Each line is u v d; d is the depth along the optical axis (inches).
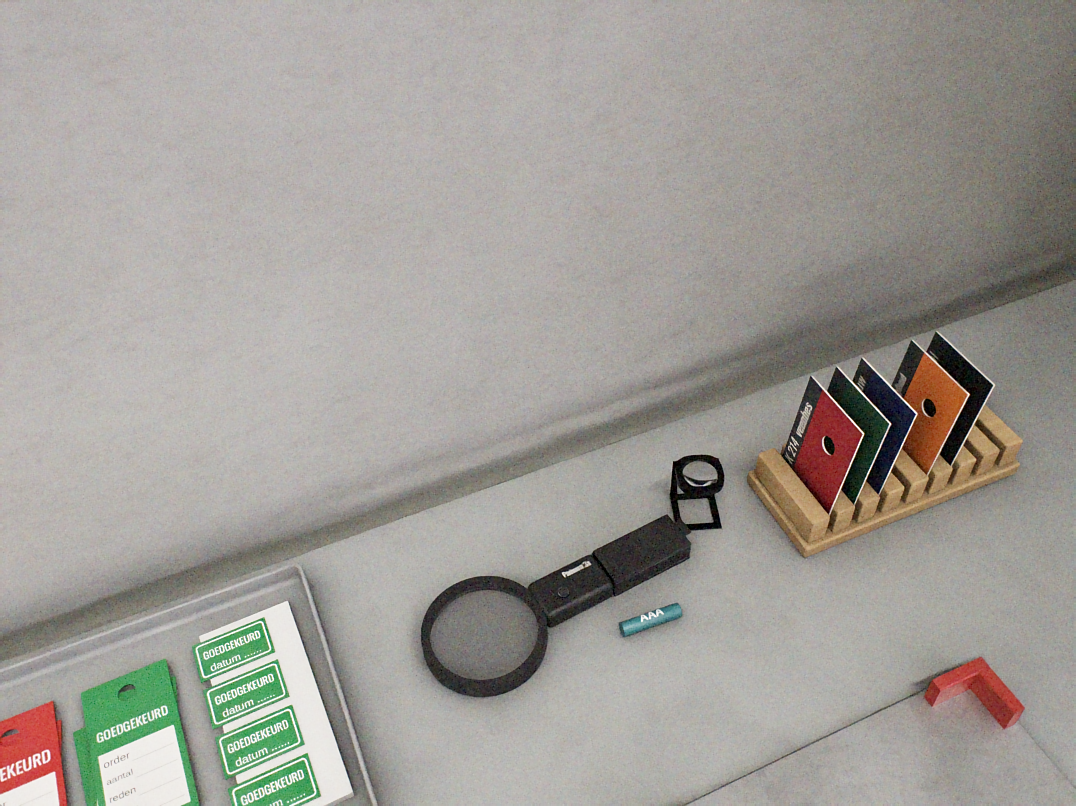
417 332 27.24
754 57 25.62
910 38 27.34
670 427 32.41
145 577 29.37
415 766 25.02
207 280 23.53
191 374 25.16
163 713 25.93
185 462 27.02
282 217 23.21
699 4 23.92
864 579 28.26
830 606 27.71
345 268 24.87
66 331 22.96
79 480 25.99
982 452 29.44
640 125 25.60
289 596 28.40
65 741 25.72
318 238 23.98
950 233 33.92
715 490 28.33
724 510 30.07
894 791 24.02
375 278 25.45
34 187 20.50
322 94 21.61
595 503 30.41
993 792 23.95
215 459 27.38
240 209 22.65
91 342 23.41
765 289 31.98
